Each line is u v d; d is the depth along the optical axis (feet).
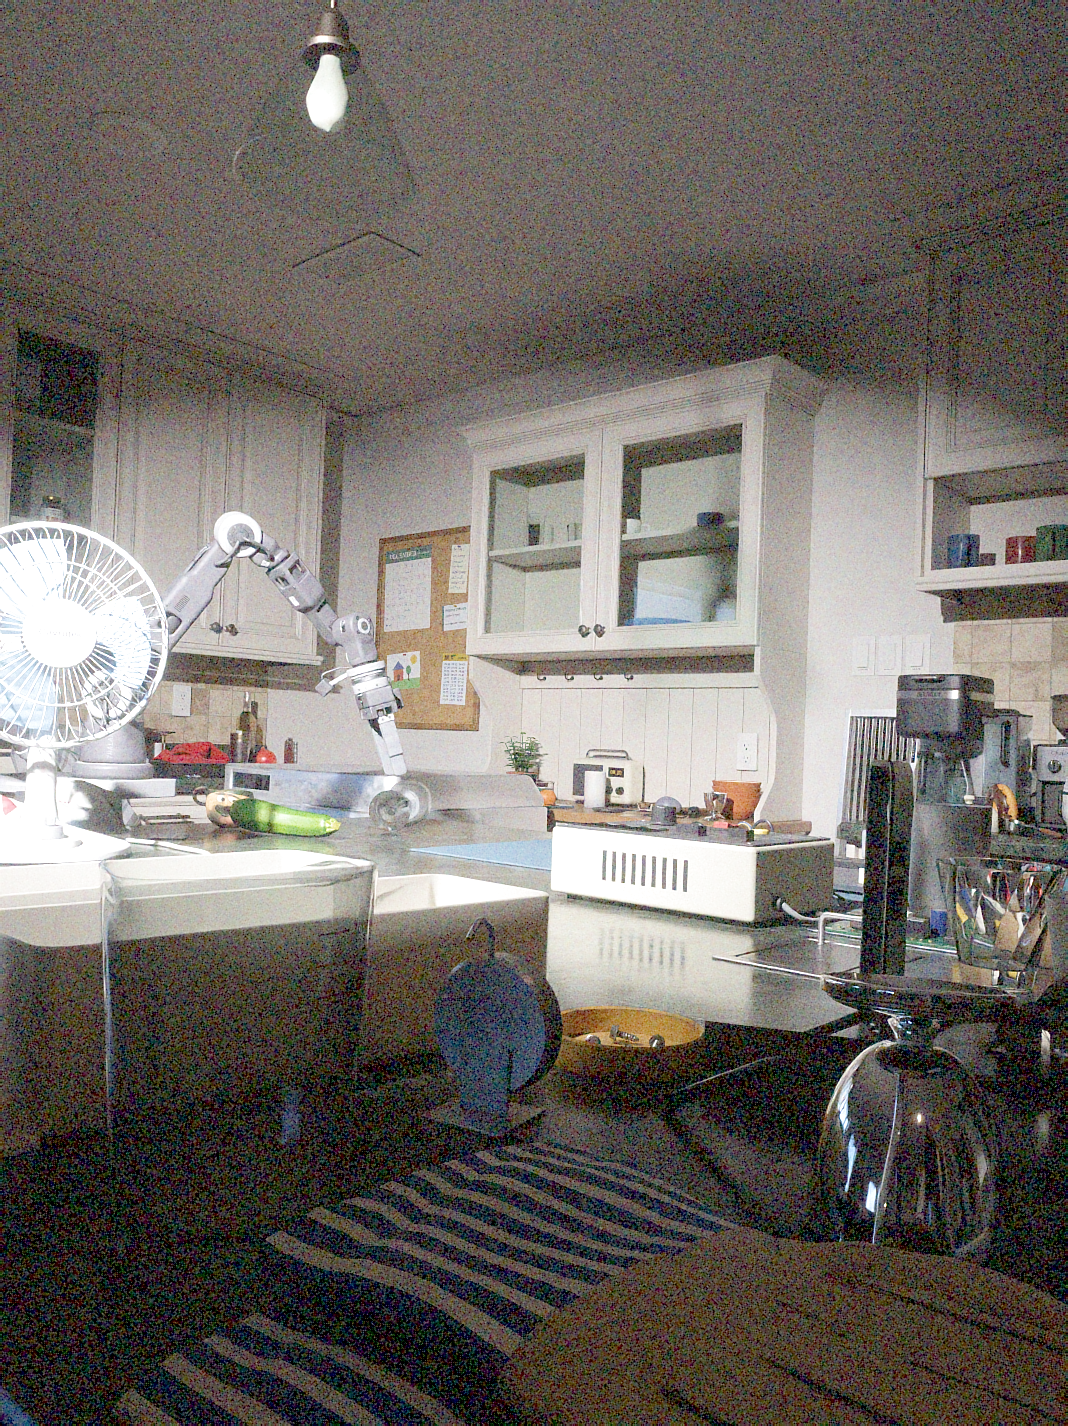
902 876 1.922
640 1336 0.783
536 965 1.970
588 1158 1.128
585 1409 0.726
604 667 12.366
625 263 10.087
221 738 13.867
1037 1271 1.127
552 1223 0.966
